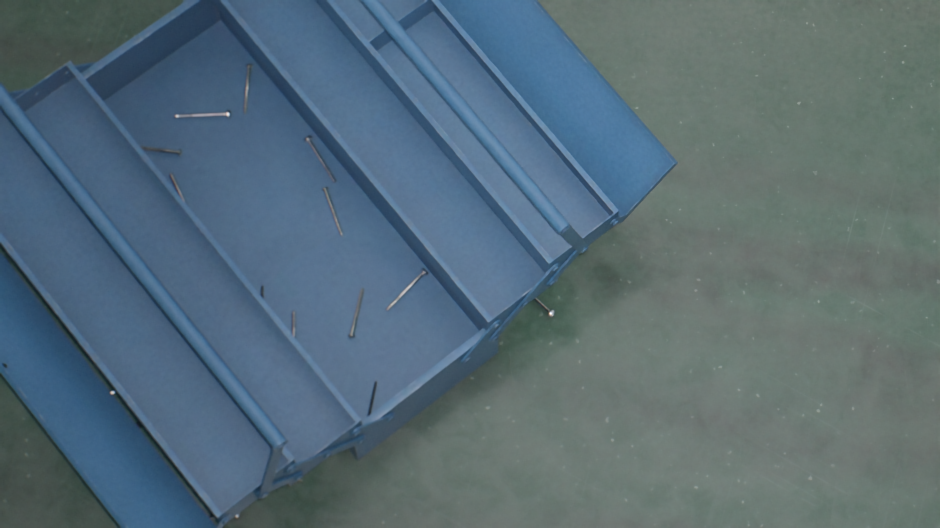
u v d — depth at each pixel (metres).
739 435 2.453
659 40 2.592
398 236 2.486
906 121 2.590
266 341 2.344
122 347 2.289
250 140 2.504
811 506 2.436
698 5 2.611
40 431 2.379
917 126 2.590
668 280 2.501
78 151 2.389
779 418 2.464
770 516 2.428
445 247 2.396
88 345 2.249
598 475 2.424
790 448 2.454
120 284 2.309
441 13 2.423
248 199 2.482
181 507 2.234
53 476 2.366
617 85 2.569
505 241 2.404
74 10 2.533
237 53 2.535
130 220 2.371
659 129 2.557
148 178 2.387
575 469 2.423
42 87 2.383
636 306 2.488
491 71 2.407
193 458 2.260
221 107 2.513
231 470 2.260
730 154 2.556
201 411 2.276
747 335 2.490
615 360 2.466
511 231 2.367
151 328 2.298
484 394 2.440
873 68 2.607
